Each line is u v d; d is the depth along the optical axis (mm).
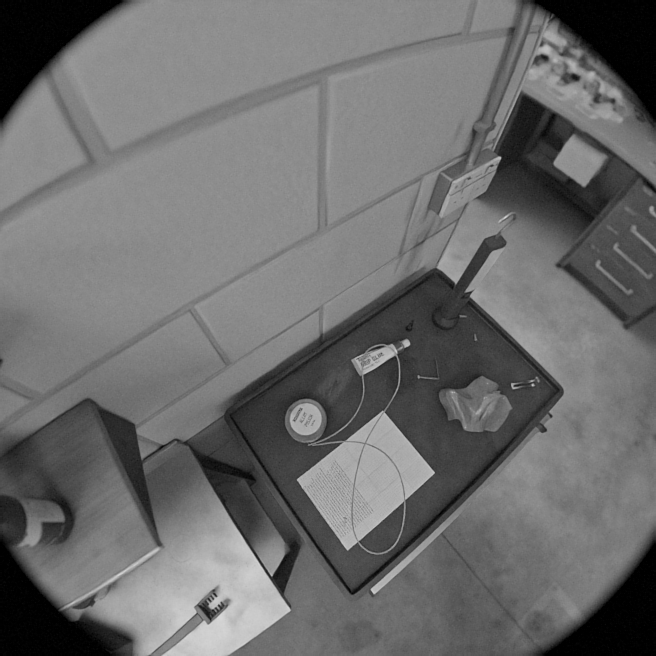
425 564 1429
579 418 1741
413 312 870
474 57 416
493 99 496
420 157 527
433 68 390
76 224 269
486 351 825
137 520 374
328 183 440
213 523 719
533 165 2438
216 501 740
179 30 208
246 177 352
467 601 1355
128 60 203
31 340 318
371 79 349
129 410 538
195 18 208
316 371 791
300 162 383
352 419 742
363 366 795
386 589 1382
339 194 471
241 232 408
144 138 256
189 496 742
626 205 1605
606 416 1746
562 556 1430
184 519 719
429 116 460
